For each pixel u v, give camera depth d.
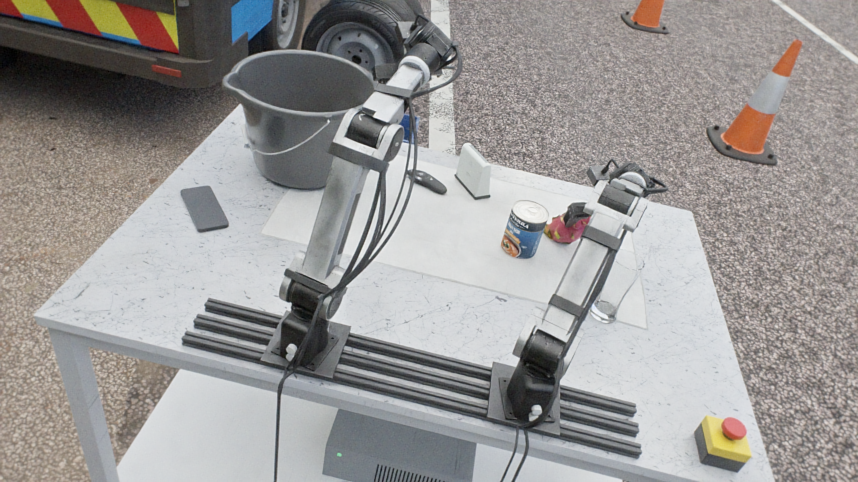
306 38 3.382
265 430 1.716
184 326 1.143
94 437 1.334
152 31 2.696
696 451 1.128
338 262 1.044
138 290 1.192
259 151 1.448
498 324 1.292
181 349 1.102
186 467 1.596
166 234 1.327
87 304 1.144
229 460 1.631
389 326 1.233
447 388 1.130
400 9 3.515
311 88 1.635
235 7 2.889
